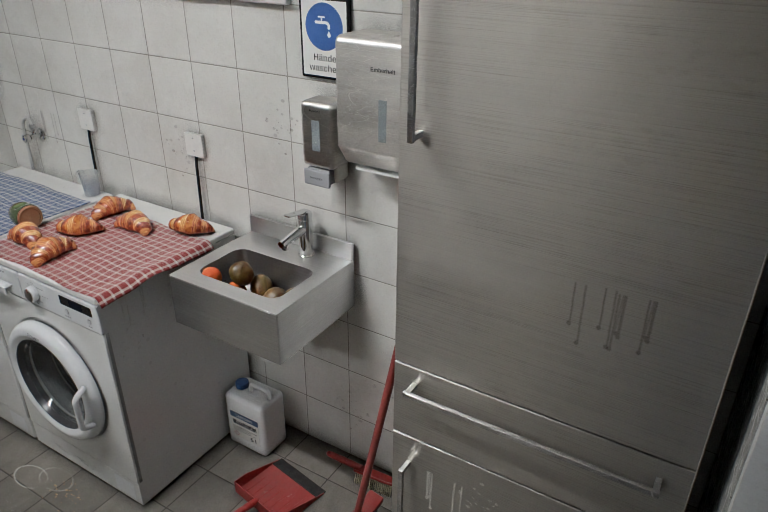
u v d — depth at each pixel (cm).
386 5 165.1
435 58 107.9
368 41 155.9
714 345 102.4
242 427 244.4
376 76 158.1
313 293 188.6
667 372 108.5
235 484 228.4
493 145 108.7
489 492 142.2
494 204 113.0
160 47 213.9
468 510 148.1
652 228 100.2
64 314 195.8
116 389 199.0
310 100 178.0
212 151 220.7
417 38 104.3
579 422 122.0
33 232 210.7
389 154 165.2
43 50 247.7
